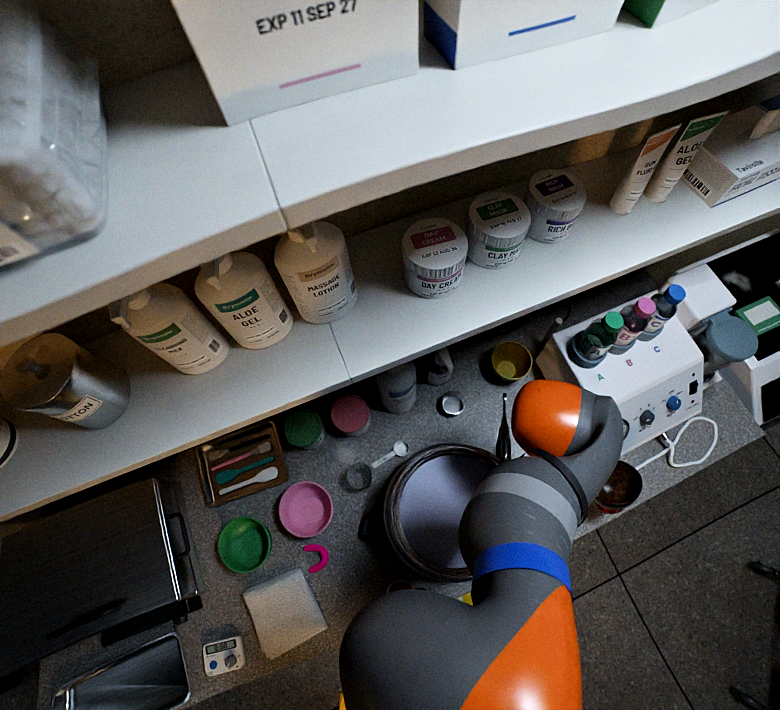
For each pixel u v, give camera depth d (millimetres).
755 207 589
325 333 537
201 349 479
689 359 842
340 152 251
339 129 260
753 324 1000
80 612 733
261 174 247
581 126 265
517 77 276
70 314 234
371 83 277
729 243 1384
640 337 856
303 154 252
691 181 603
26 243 214
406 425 991
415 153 247
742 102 659
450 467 831
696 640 1459
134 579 754
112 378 483
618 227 584
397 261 576
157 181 253
